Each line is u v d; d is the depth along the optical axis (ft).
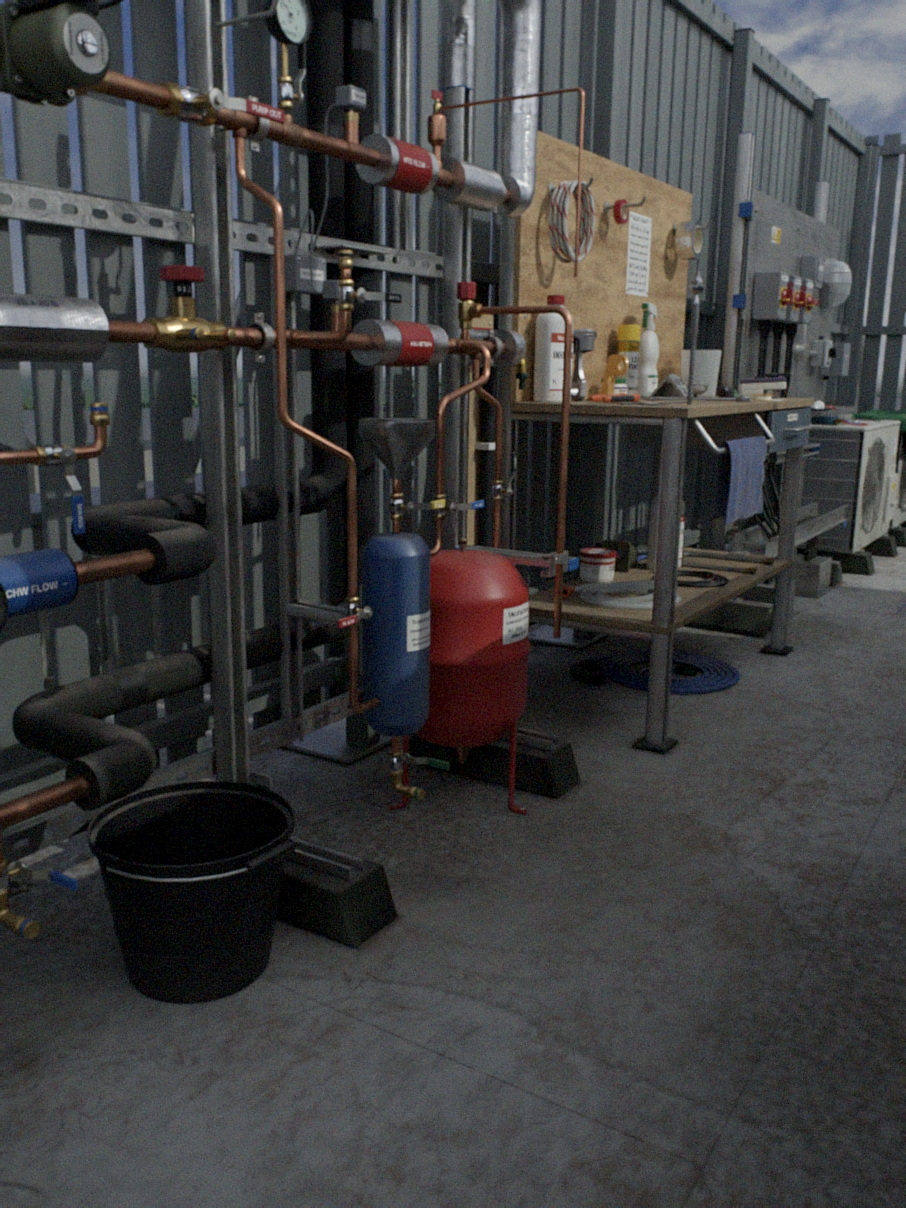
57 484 5.620
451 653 6.496
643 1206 3.681
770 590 12.132
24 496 5.459
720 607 11.861
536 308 6.394
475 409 7.940
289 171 6.802
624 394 8.431
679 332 10.910
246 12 6.314
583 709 9.032
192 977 4.747
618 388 9.147
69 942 5.304
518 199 6.850
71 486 3.723
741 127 13.072
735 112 13.079
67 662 5.826
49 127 5.304
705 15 12.082
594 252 9.002
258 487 5.954
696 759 7.909
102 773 4.100
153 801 5.307
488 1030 4.645
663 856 6.327
